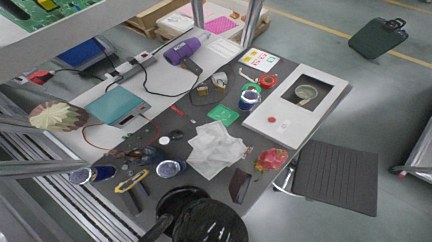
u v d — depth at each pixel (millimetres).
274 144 519
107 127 549
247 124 510
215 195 458
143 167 493
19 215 507
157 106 582
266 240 1001
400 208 1066
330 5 1988
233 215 240
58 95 1469
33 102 1441
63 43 213
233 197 334
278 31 1800
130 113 507
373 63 1591
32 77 993
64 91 1487
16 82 956
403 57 1619
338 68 1569
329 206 1075
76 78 1550
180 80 630
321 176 657
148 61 650
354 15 1903
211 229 210
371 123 1323
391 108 1379
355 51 1661
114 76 600
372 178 634
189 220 227
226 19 1511
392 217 1045
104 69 1593
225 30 1447
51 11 215
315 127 542
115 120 482
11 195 552
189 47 617
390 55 1633
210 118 560
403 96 1429
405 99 1415
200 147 499
